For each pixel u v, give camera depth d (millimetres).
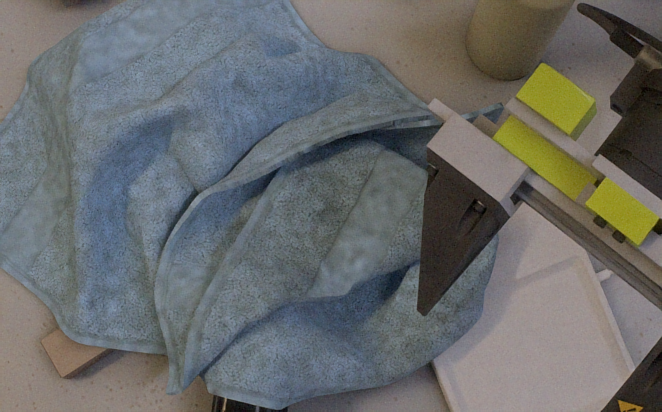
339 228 580
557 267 618
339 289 562
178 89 571
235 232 595
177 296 554
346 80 651
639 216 337
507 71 647
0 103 660
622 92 369
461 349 607
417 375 610
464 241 381
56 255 622
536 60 639
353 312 605
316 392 565
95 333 591
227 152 583
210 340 531
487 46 627
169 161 597
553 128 366
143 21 623
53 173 634
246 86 597
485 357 605
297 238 574
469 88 664
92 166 563
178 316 551
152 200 589
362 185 586
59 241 623
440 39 674
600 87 666
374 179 586
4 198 636
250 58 589
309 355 544
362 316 604
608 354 605
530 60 630
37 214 633
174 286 560
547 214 376
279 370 534
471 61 670
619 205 341
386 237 570
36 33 675
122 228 603
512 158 370
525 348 607
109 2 681
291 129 592
